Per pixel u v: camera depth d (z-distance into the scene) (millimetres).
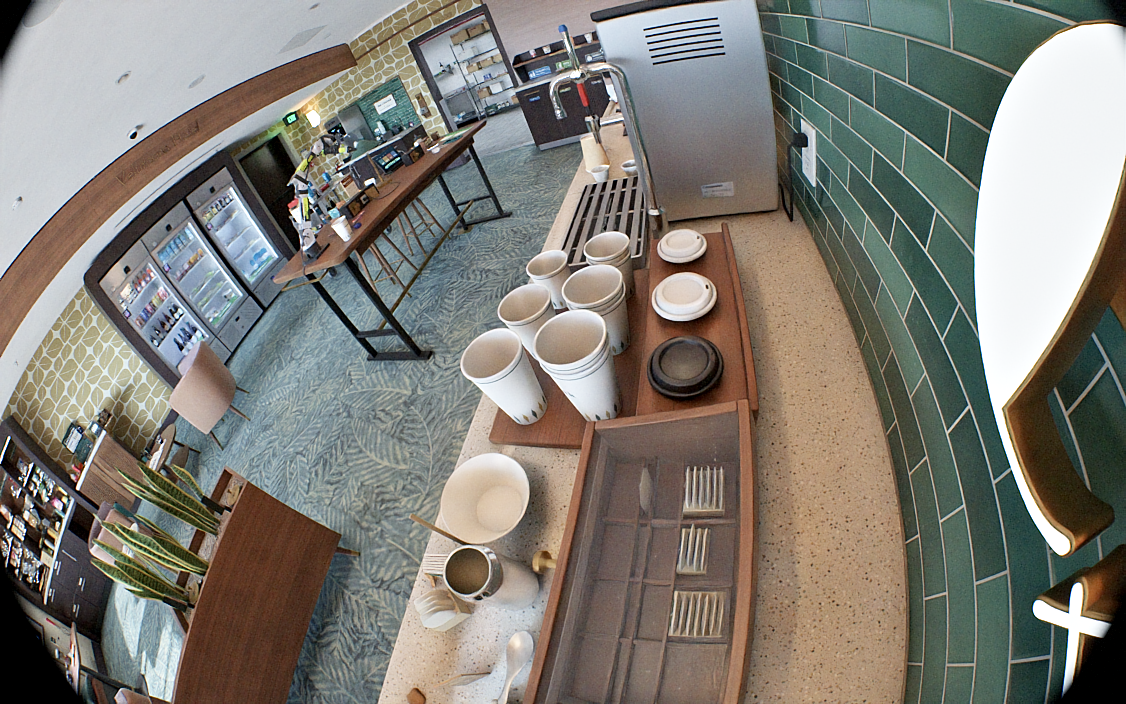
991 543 122
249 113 2924
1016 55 72
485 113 8454
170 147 2055
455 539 417
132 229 2234
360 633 1064
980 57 108
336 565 1343
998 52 87
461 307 2564
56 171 666
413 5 3754
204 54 1494
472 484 497
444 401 1961
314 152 1635
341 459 1855
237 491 929
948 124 178
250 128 3663
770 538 345
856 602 246
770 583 307
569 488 480
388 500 1575
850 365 458
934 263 250
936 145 205
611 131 1528
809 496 361
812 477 376
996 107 113
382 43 4174
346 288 3584
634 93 649
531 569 396
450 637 351
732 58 553
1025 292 86
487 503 489
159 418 2895
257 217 4053
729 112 631
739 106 617
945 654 113
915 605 196
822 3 317
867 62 277
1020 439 87
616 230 897
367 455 1826
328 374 2530
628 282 670
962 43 119
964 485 181
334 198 6317
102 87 664
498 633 348
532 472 514
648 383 468
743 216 797
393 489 1617
